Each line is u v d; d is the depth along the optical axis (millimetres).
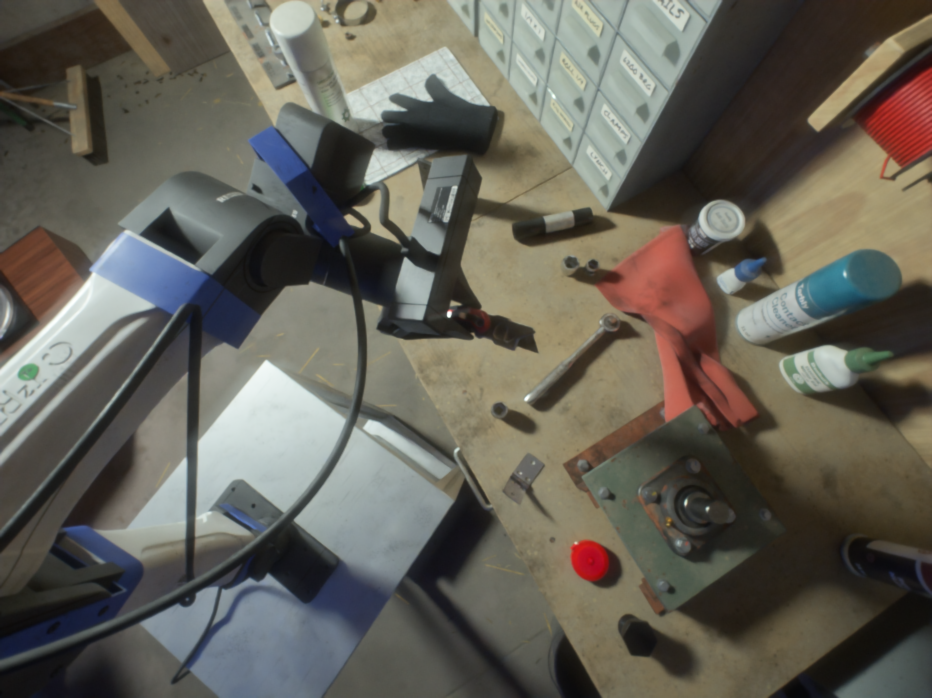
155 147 1808
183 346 234
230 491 596
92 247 1699
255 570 468
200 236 232
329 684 547
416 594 1379
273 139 272
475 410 625
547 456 607
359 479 607
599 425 617
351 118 702
